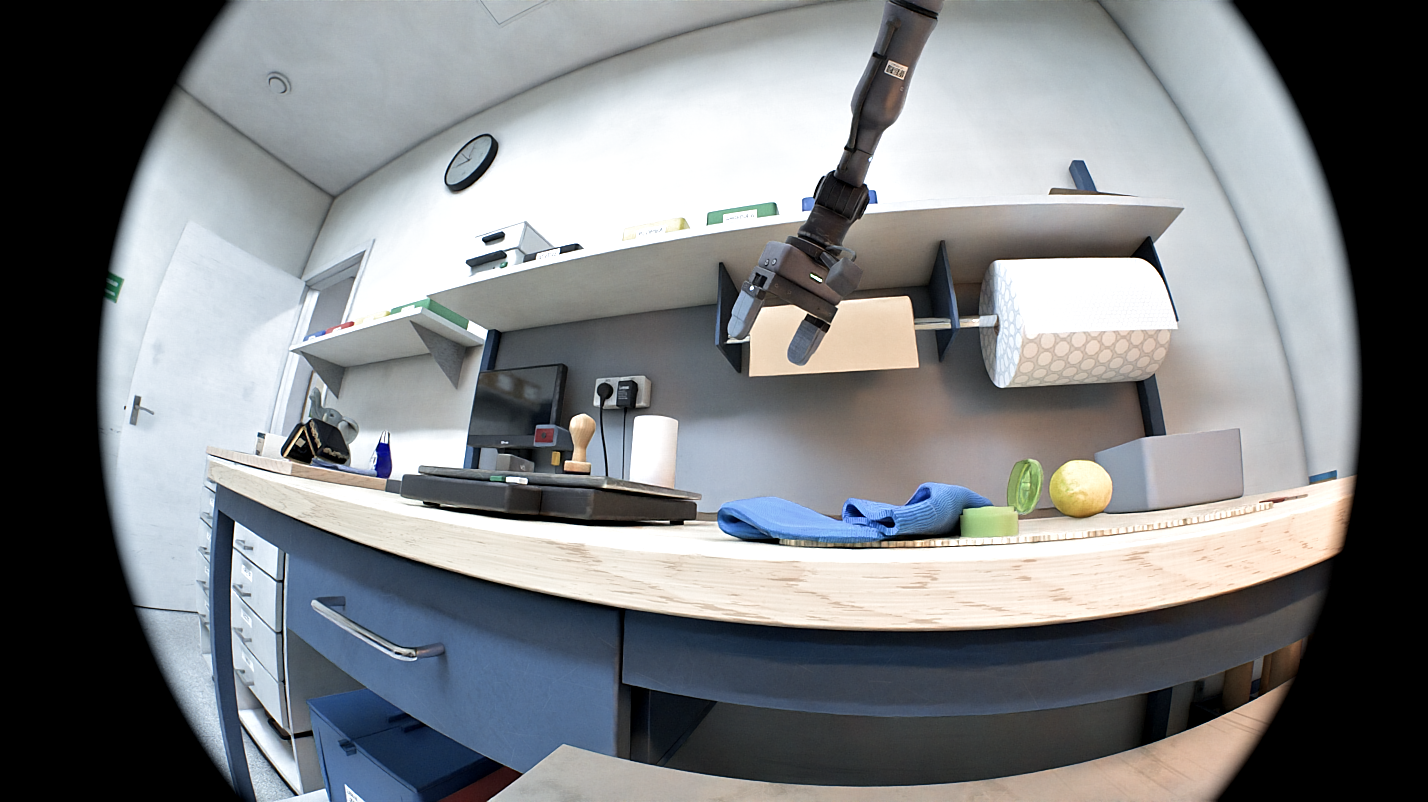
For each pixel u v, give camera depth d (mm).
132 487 941
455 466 1207
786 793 111
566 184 1420
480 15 1346
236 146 1509
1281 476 556
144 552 945
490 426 1070
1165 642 145
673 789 112
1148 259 653
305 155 1868
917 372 889
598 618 234
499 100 1805
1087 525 265
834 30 1298
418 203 1762
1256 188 619
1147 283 551
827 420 917
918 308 926
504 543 246
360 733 507
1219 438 441
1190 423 682
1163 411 712
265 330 1793
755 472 930
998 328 720
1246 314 674
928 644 186
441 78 1617
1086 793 79
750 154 1213
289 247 2013
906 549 225
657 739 254
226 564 467
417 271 1576
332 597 291
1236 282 699
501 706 234
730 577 204
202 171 1321
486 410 1089
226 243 1498
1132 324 544
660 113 1393
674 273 943
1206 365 694
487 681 242
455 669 251
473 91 1727
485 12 1337
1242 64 506
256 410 1733
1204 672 130
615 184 1341
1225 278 713
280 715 538
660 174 1293
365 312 1643
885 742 708
